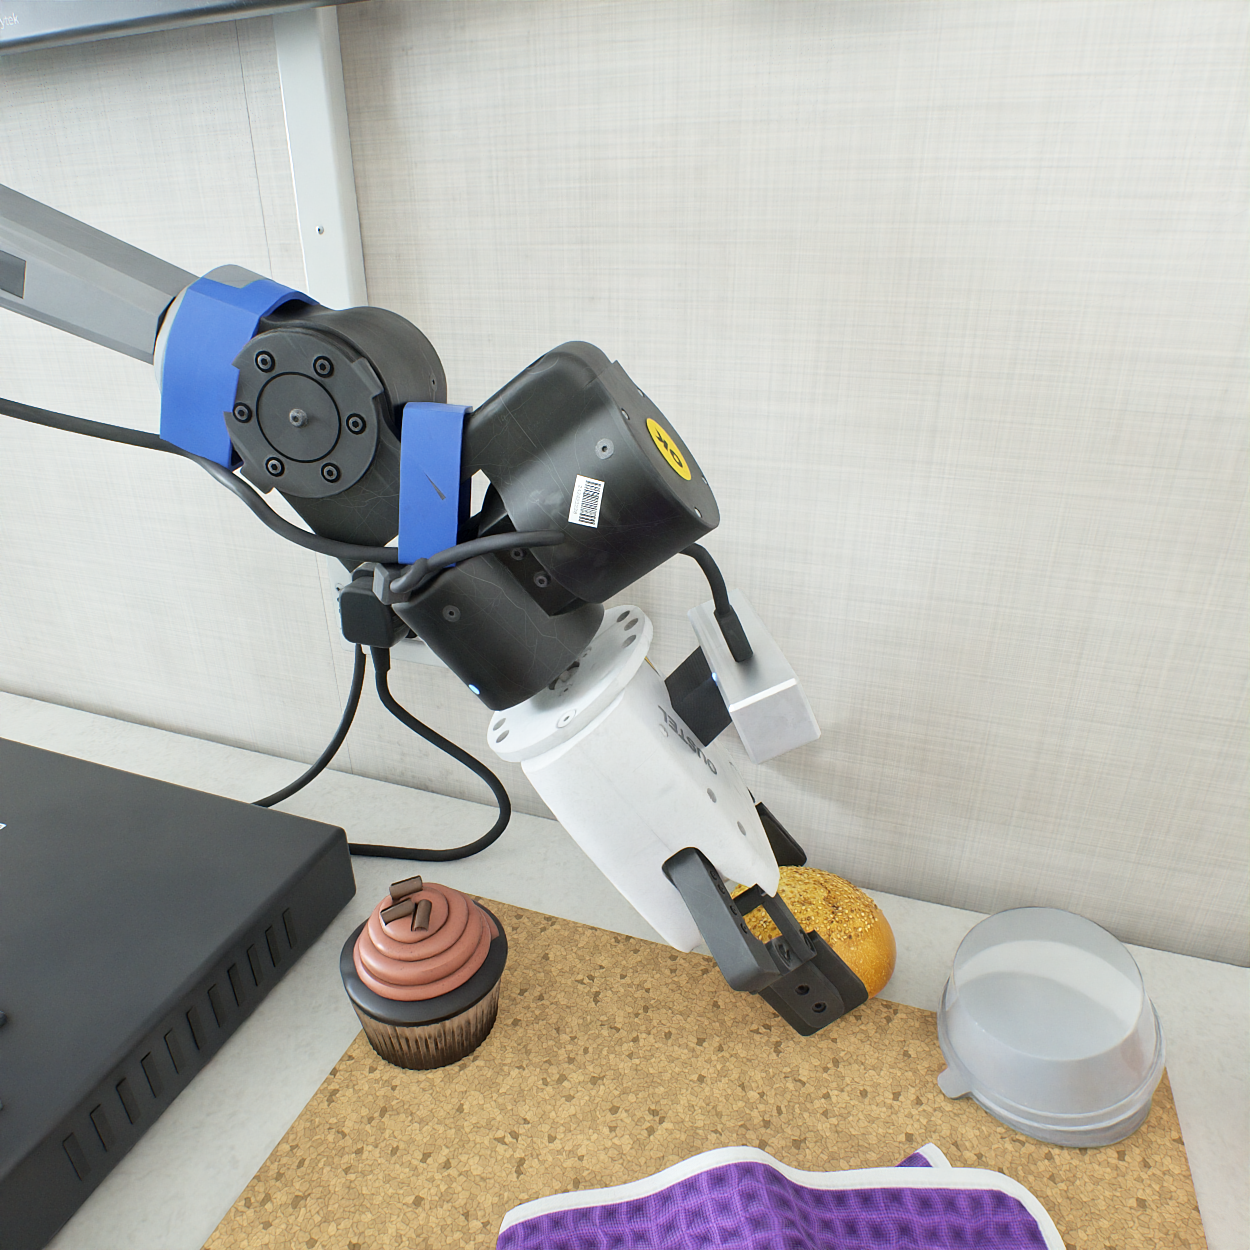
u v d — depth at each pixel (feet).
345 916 1.326
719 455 1.215
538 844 1.482
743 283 1.110
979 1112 1.001
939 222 1.006
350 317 0.876
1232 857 1.194
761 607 1.288
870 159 1.004
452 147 1.164
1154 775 1.186
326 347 0.800
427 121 1.161
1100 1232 0.869
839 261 1.061
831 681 1.298
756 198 1.063
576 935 1.271
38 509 1.751
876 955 1.126
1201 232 0.922
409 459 0.841
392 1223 0.891
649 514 0.820
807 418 1.153
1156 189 0.920
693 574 1.304
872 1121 0.994
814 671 1.301
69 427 0.858
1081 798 1.237
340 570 1.421
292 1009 1.163
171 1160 0.964
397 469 0.849
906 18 0.934
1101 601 1.118
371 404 0.817
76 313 0.842
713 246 1.104
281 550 1.565
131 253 0.897
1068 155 0.936
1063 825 1.264
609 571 0.866
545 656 0.924
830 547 1.214
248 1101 1.035
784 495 1.206
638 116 1.070
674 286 1.141
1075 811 1.248
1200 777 1.165
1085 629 1.139
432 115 1.155
